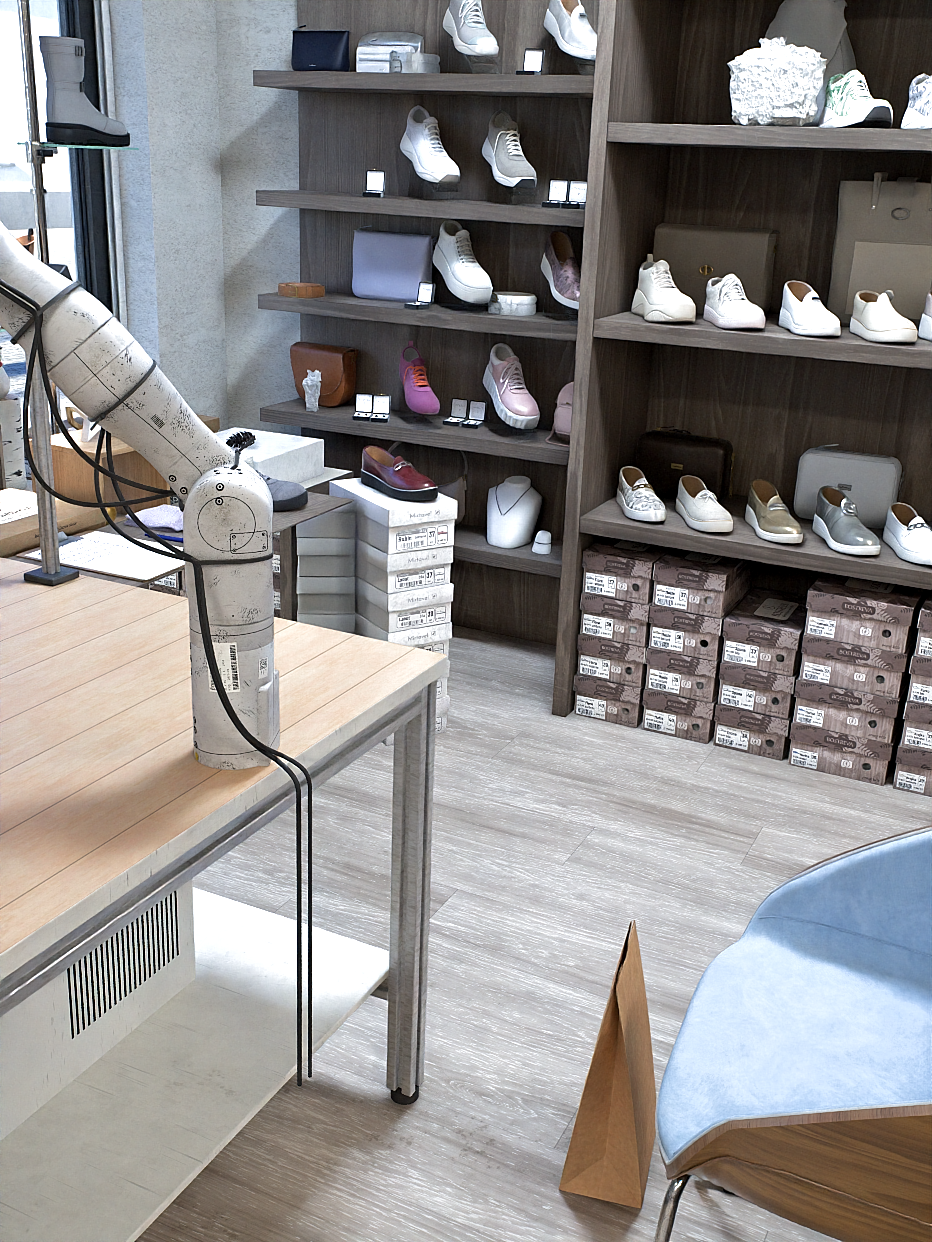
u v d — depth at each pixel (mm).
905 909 1685
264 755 1461
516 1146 1954
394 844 1886
